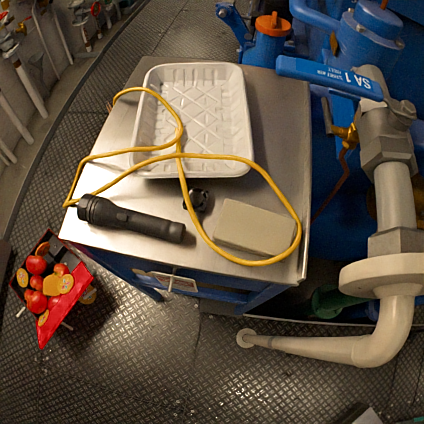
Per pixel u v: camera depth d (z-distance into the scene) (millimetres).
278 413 1010
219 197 455
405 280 185
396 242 204
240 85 514
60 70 1777
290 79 576
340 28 308
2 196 1378
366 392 1031
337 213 859
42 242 1252
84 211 395
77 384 1020
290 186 467
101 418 960
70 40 1742
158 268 507
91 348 1101
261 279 406
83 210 395
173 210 444
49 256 1258
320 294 1065
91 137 1548
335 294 911
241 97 502
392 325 191
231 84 548
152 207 445
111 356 1094
